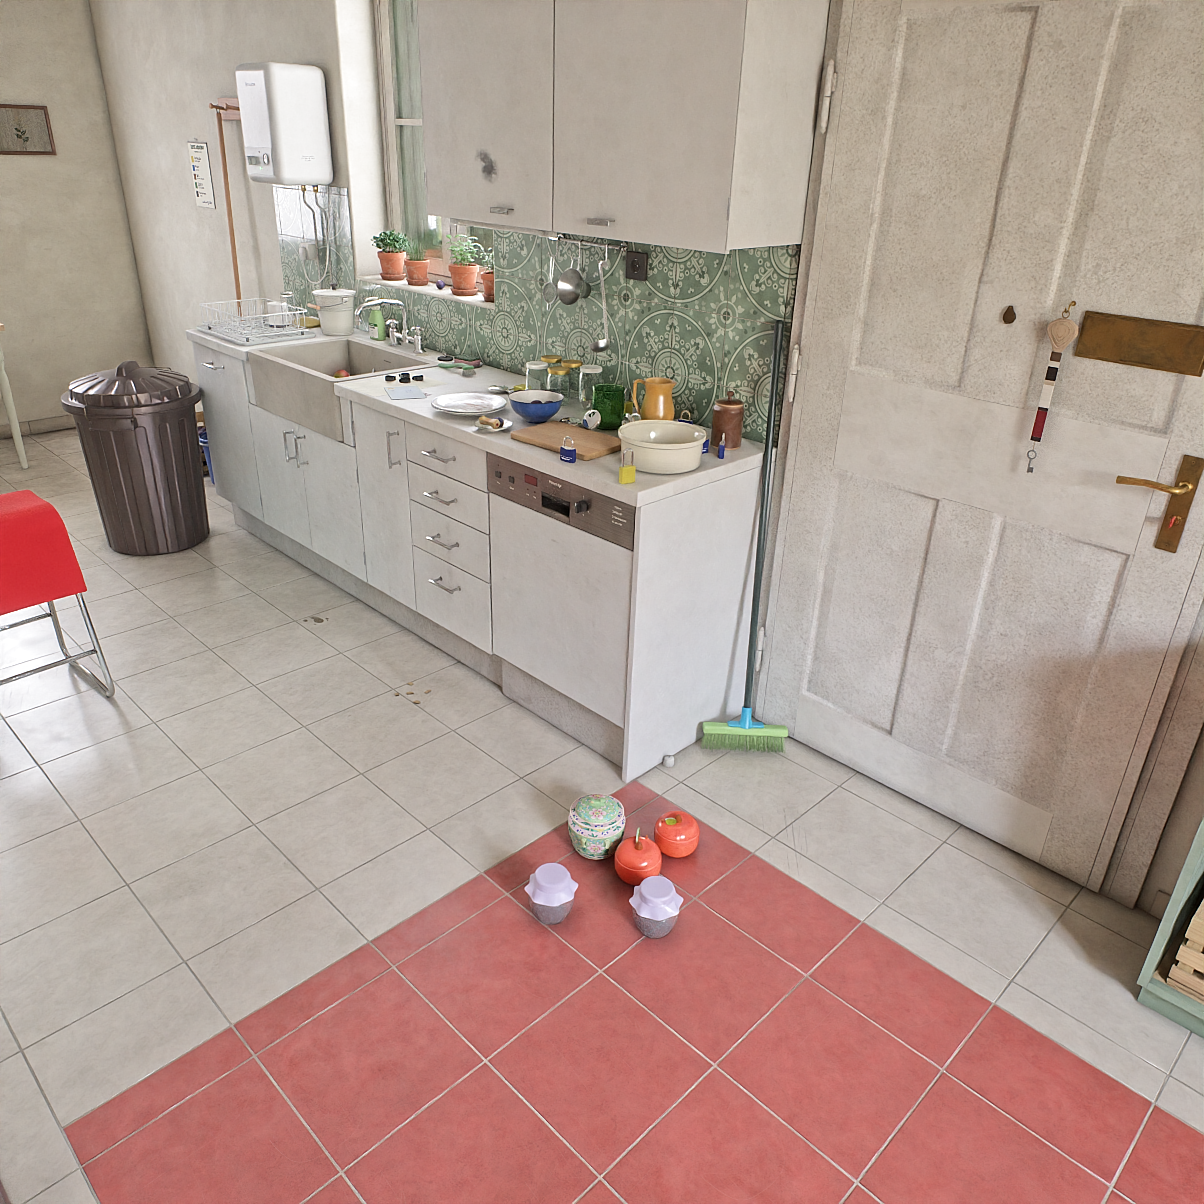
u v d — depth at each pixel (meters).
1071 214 1.967
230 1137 1.736
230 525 4.380
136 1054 1.884
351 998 2.022
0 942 2.128
